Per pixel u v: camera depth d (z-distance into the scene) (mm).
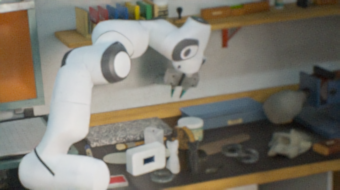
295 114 2714
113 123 2981
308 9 2922
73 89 1934
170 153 2670
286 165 2500
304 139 2713
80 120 1934
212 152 2651
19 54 2793
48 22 2878
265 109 2734
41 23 2873
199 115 3047
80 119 1934
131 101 3053
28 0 2836
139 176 2506
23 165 1970
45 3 2854
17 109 2763
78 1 2882
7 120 2736
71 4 2879
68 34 2821
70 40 2718
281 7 2974
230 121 2905
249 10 2919
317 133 2761
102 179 1892
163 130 2859
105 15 2744
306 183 2719
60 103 1937
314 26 3149
